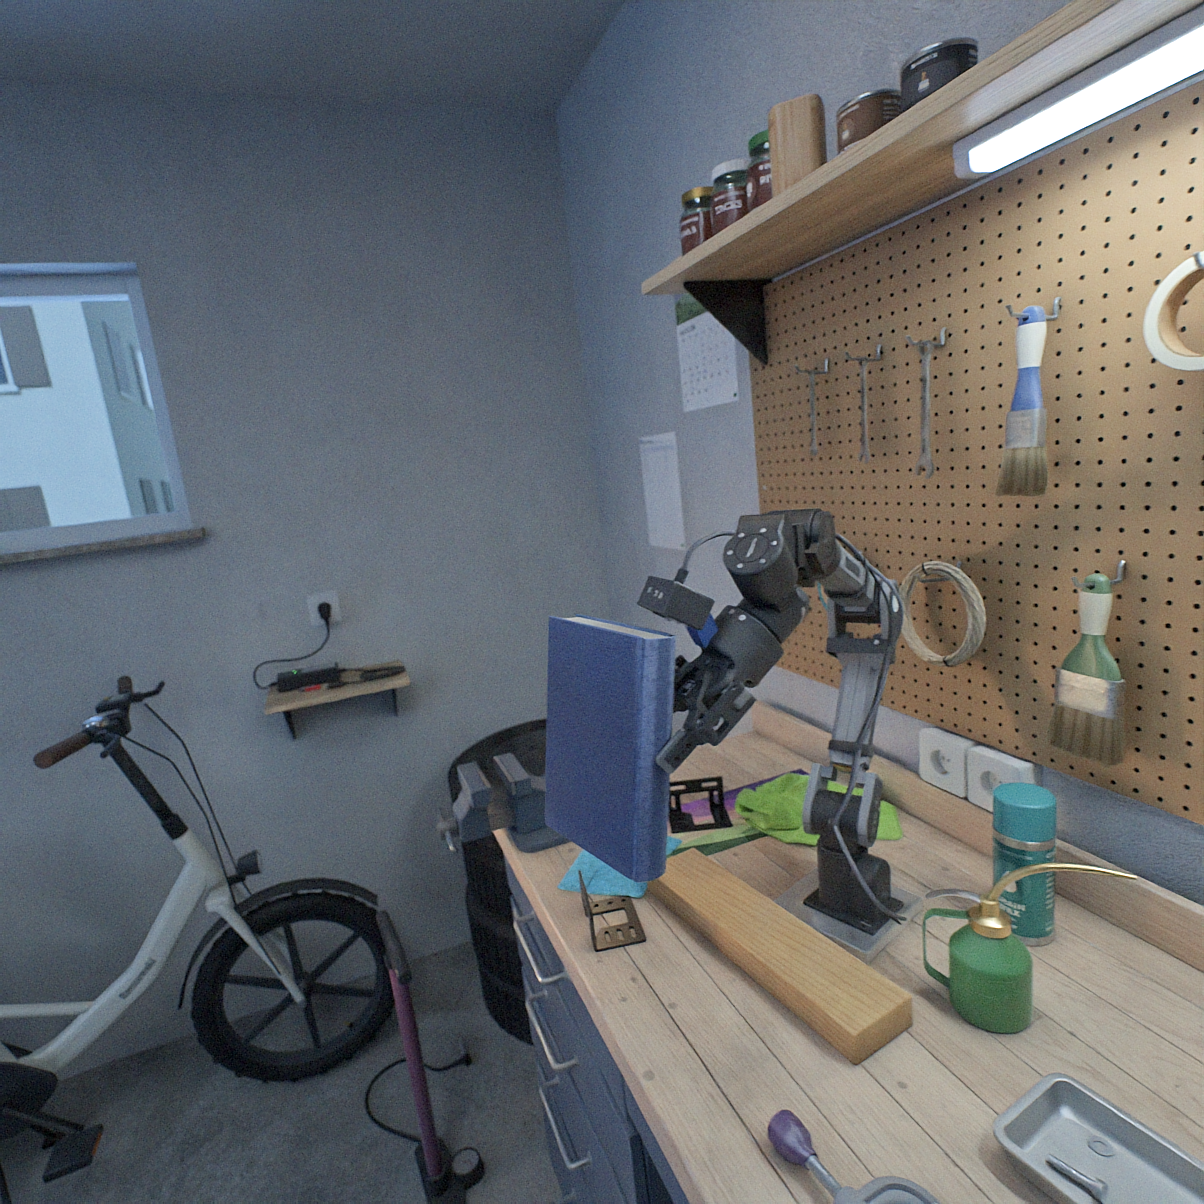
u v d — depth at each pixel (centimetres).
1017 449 82.3
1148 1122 62.1
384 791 221.0
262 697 204.4
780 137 92.9
